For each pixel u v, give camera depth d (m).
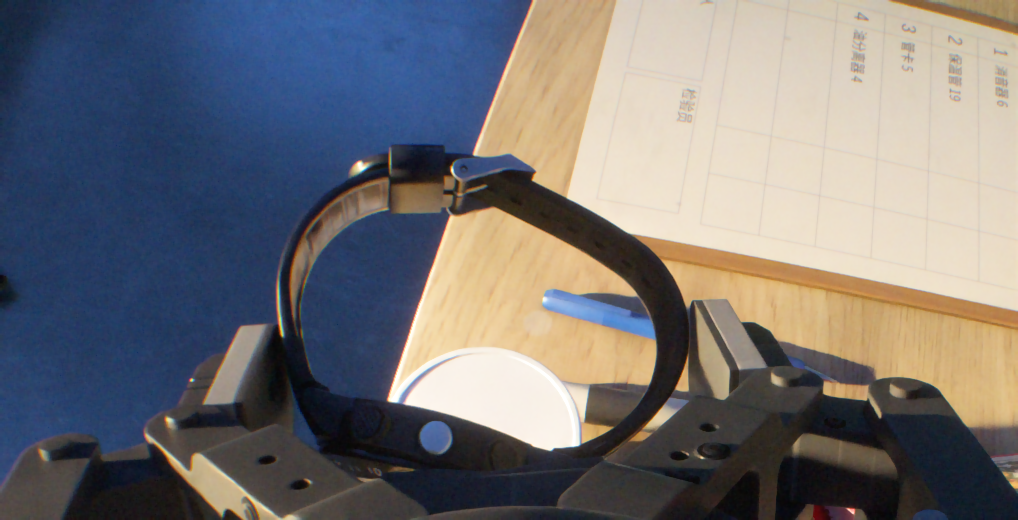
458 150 1.449
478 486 0.140
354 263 1.351
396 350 1.323
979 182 0.587
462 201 0.207
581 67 0.557
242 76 1.412
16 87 1.319
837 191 0.561
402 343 1.328
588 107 0.549
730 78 0.573
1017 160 0.601
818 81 0.587
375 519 0.115
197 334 1.264
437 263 0.496
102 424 1.194
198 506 0.149
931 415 0.166
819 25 0.604
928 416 0.166
